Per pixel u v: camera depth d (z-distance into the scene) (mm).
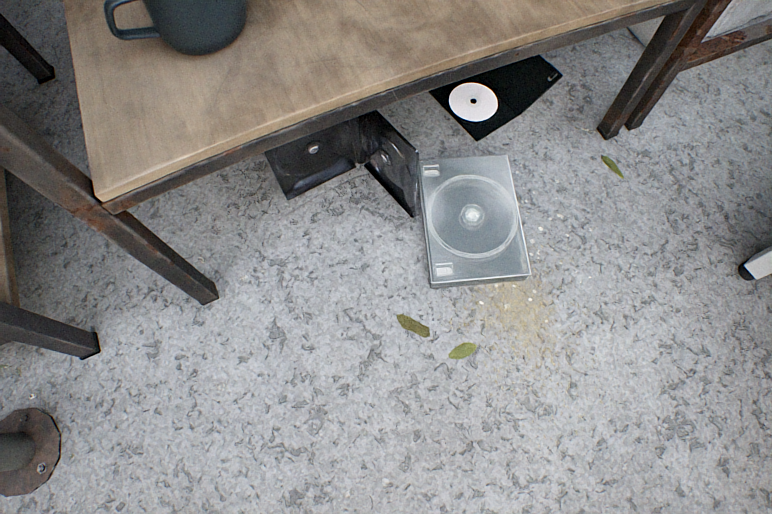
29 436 558
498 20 417
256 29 415
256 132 379
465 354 607
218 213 681
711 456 557
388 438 572
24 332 477
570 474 554
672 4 454
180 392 591
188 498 545
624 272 646
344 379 598
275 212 681
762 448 559
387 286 641
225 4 367
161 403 585
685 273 645
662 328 618
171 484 550
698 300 631
